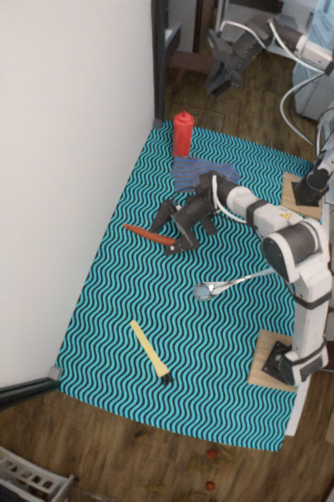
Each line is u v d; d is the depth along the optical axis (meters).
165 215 0.669
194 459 1.164
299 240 0.363
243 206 0.468
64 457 1.190
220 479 1.137
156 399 0.585
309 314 0.374
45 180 0.382
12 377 0.418
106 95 0.473
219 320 0.651
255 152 0.840
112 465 1.181
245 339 0.632
